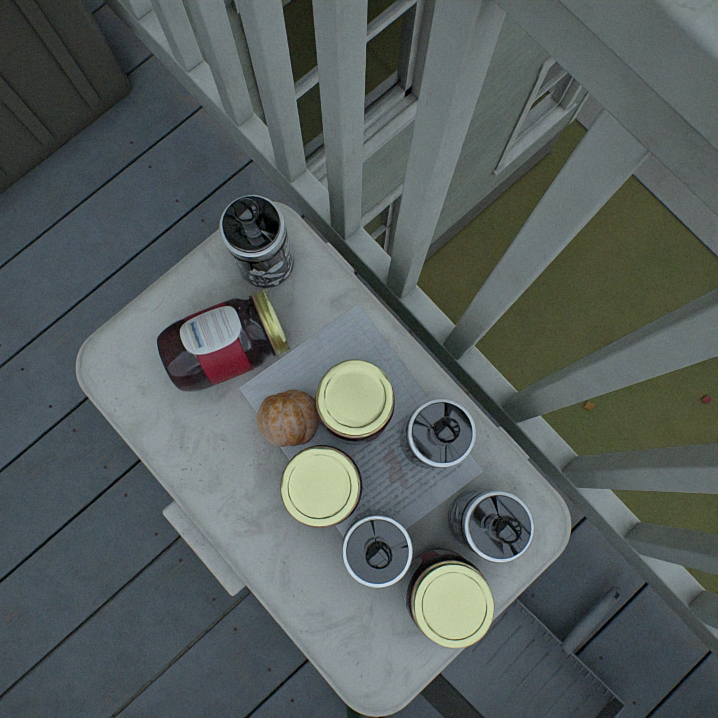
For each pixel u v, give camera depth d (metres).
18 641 1.095
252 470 0.749
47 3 0.981
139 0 1.069
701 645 1.101
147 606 1.106
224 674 1.089
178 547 1.122
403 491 0.745
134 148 1.241
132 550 1.120
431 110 0.521
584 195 0.437
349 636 0.720
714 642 0.968
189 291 0.783
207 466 0.749
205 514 0.743
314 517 0.615
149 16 1.103
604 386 0.633
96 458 1.145
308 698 1.083
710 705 1.085
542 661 1.091
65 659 1.091
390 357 0.771
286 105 0.855
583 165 0.415
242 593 1.110
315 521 0.614
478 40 0.426
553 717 1.077
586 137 0.394
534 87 5.099
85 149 1.240
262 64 0.762
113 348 0.771
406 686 0.715
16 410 1.158
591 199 0.434
